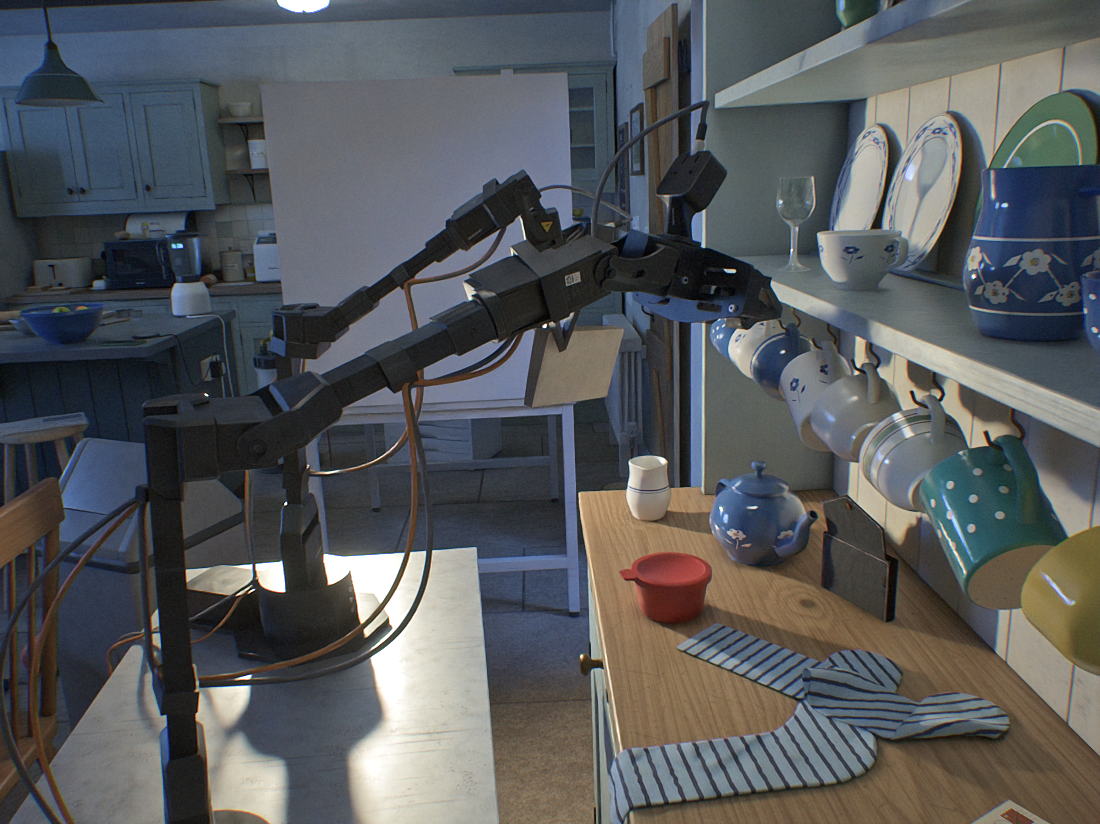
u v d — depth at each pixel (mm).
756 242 1487
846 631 1098
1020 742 872
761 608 1165
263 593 1188
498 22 5462
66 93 3369
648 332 3450
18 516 1546
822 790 816
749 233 1483
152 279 5326
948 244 1110
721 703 958
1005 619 1010
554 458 4079
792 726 909
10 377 3546
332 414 636
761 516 1254
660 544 1384
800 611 1153
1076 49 835
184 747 653
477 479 4503
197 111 5245
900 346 740
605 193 5709
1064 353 623
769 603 1178
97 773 943
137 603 2071
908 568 1265
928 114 1150
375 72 5520
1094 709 850
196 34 5451
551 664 2737
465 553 1475
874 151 1314
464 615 1261
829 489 1595
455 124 2608
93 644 2171
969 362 622
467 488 4374
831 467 1585
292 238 2665
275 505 4244
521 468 4652
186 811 635
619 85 5118
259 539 3831
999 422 1005
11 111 5228
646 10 3870
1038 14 662
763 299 816
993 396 591
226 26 5434
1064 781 814
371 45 5481
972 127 1037
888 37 748
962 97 1058
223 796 899
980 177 1024
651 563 1179
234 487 4134
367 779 916
